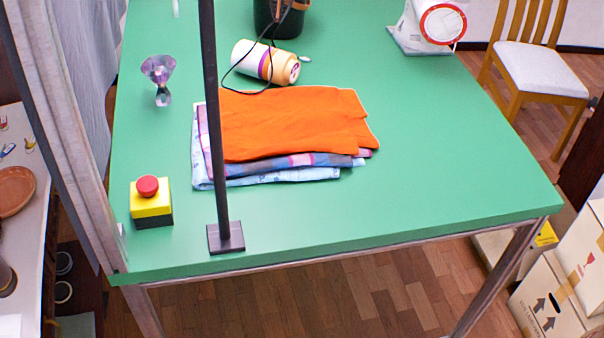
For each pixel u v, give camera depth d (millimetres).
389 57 1212
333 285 1817
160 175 904
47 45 432
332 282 1825
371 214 864
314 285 1814
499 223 902
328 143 910
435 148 988
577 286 1389
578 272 1380
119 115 1018
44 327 891
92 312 1482
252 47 1042
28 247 901
